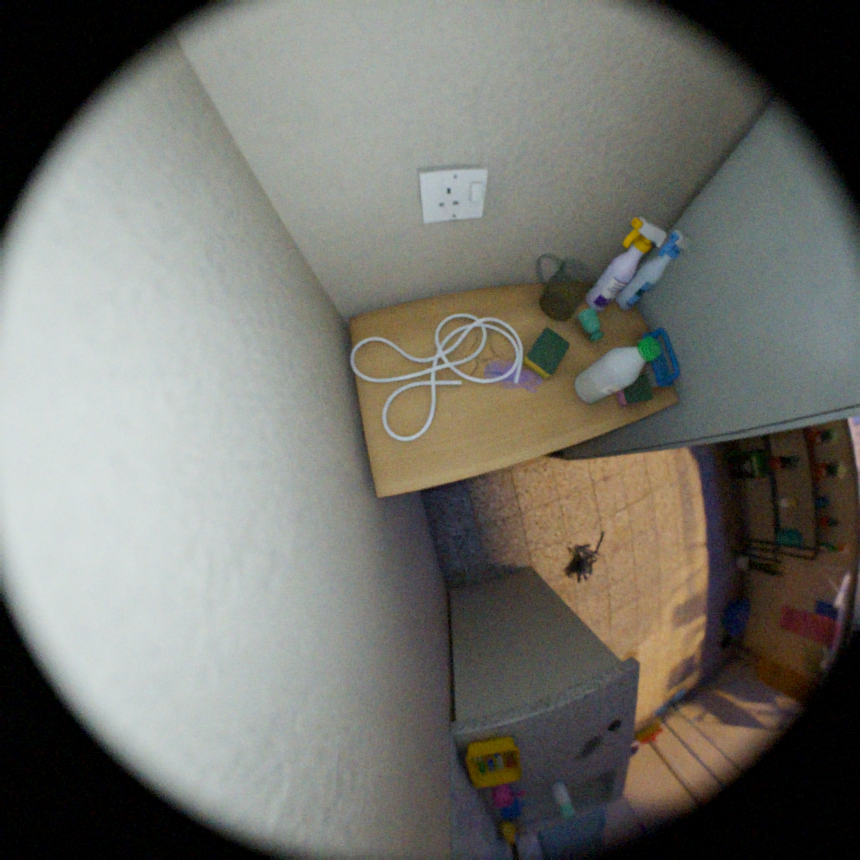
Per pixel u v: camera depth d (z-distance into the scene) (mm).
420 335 475
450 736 245
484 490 1213
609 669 302
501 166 226
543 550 1124
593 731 217
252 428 162
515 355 461
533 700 307
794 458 575
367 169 203
